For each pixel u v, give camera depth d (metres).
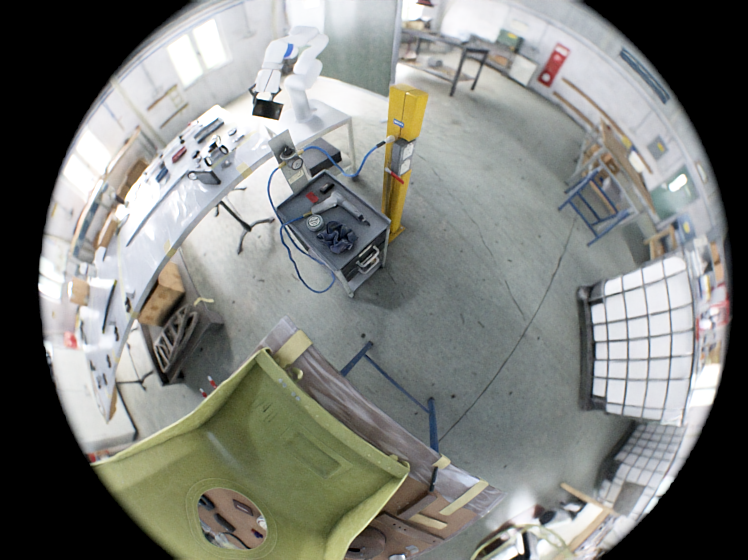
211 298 1.247
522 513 0.878
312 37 0.440
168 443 0.188
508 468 1.052
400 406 1.172
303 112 0.874
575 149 2.134
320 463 0.385
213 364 1.133
